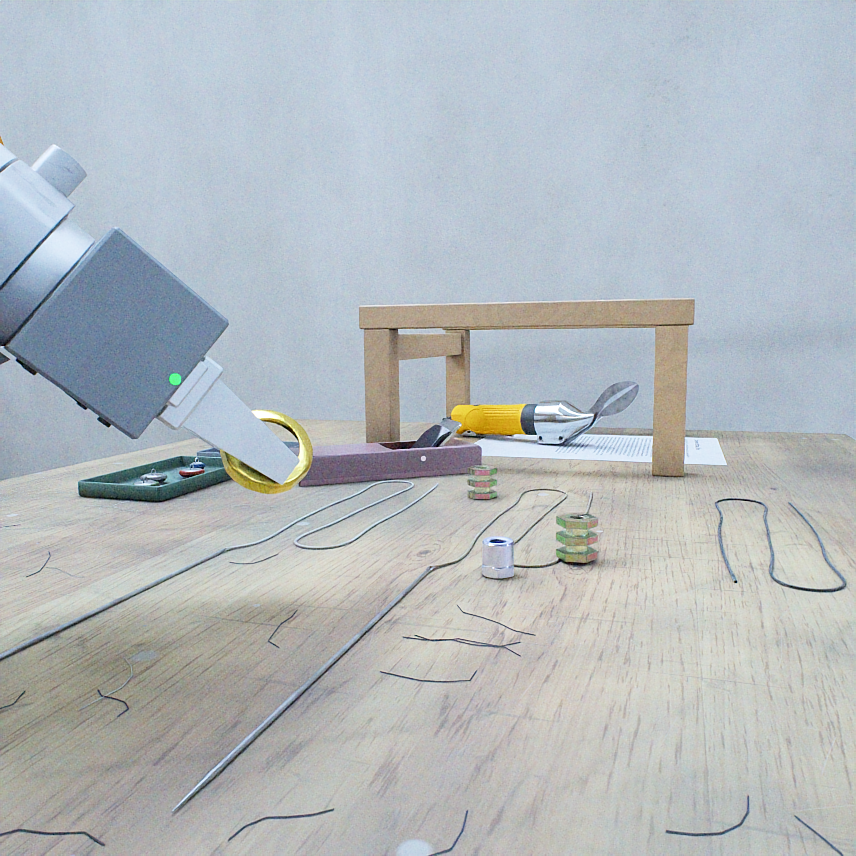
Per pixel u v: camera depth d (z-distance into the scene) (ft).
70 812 0.713
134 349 0.974
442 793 0.741
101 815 0.709
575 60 4.104
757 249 3.937
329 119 4.592
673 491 2.150
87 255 0.943
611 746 0.823
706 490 2.158
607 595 1.302
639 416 4.233
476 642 1.106
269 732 0.860
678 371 2.320
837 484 2.218
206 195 4.922
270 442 1.208
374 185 4.553
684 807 0.713
